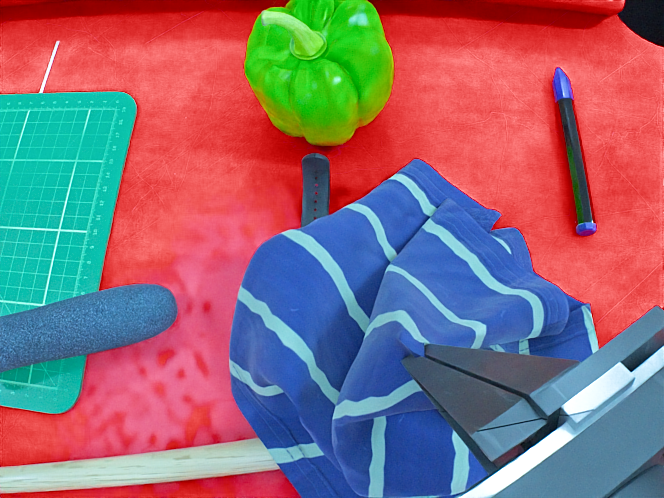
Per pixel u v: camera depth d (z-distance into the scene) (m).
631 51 0.418
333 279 0.325
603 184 0.385
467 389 0.200
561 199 0.383
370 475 0.308
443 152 0.397
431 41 0.427
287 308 0.312
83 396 0.358
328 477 0.324
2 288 0.380
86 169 0.404
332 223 0.334
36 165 0.408
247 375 0.337
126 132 0.412
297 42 0.338
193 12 0.447
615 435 0.159
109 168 0.403
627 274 0.364
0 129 0.421
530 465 0.160
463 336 0.287
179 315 0.372
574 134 0.384
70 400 0.354
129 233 0.391
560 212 0.380
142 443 0.348
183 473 0.326
